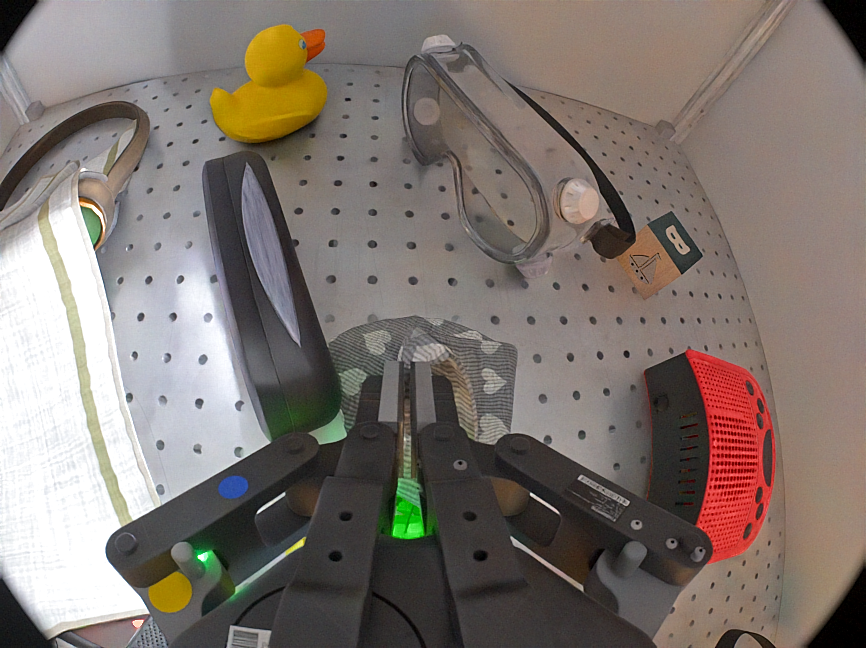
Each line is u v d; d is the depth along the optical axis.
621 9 0.245
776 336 0.270
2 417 0.118
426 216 0.255
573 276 0.261
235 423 0.181
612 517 0.064
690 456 0.182
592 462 0.211
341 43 0.288
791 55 0.187
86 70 0.219
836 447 0.180
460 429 0.094
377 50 0.300
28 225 0.135
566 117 0.343
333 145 0.265
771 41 0.204
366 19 0.266
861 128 0.137
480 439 0.185
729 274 0.313
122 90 0.256
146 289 0.195
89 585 0.092
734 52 0.249
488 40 0.295
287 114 0.231
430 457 0.084
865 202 0.153
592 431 0.219
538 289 0.250
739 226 0.314
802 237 0.232
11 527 0.085
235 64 0.284
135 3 0.181
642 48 0.284
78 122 0.221
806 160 0.211
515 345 0.231
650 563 0.055
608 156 0.332
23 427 0.130
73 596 0.079
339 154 0.262
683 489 0.177
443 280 0.238
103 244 0.198
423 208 0.257
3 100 0.170
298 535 0.081
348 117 0.283
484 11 0.264
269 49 0.187
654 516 0.063
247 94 0.216
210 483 0.069
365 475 0.077
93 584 0.095
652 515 0.063
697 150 0.361
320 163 0.256
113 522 0.136
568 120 0.341
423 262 0.240
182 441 0.170
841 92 0.145
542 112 0.282
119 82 0.253
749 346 0.282
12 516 0.091
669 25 0.249
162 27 0.217
